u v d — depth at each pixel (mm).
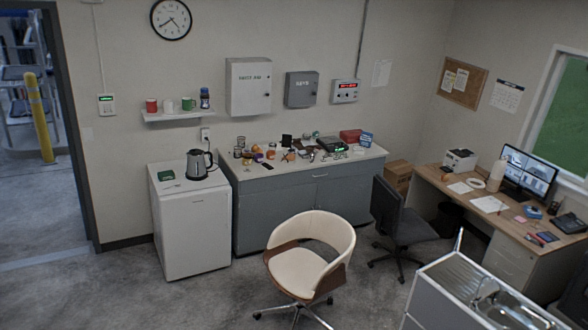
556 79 3444
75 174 3408
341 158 3682
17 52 5501
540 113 3606
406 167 4538
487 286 2510
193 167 3176
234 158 3505
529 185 3538
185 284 3382
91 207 3377
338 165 3674
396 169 4473
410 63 4262
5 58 5291
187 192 3070
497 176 3631
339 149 3778
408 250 4041
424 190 4251
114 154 3271
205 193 3101
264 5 3271
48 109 5197
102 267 3468
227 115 3571
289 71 3651
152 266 3531
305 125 4010
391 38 4000
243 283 3450
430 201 4392
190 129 3472
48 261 3470
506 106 3807
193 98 3358
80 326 2937
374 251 3980
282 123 3874
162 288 3322
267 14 3316
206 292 3326
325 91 3931
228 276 3507
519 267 3128
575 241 3144
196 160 3156
